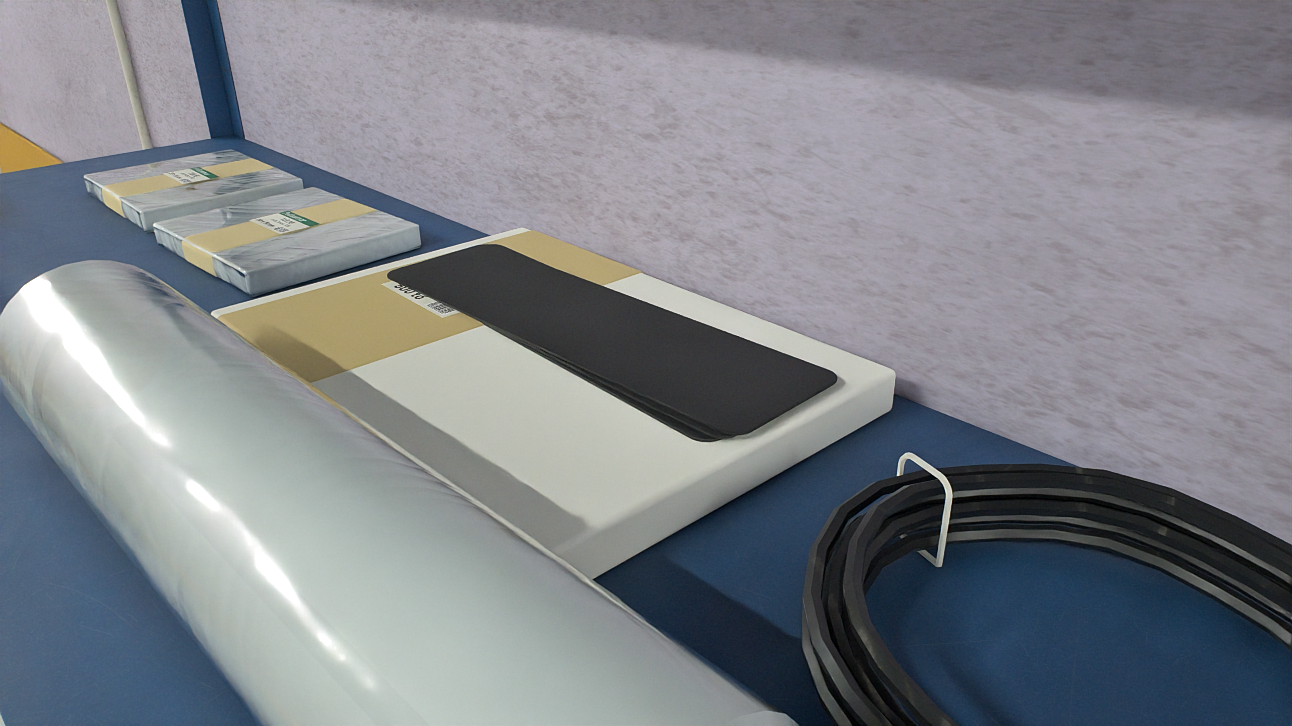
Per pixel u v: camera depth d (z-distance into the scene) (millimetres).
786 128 623
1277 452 464
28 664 413
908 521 451
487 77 853
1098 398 523
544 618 275
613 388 566
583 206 809
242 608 319
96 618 439
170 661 414
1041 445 558
